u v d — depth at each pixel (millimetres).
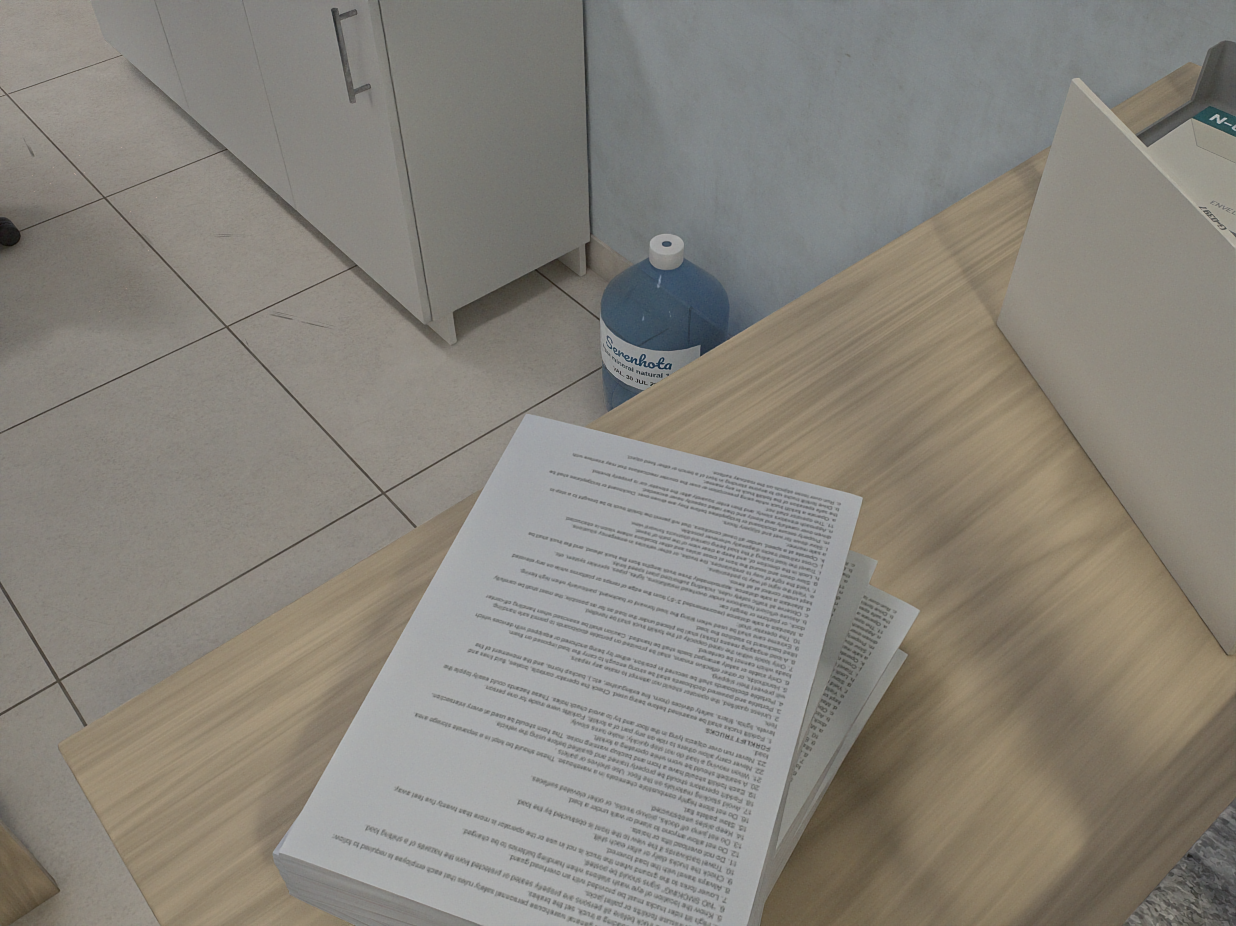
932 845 658
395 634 756
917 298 981
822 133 1787
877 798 677
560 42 2098
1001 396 900
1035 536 807
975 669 735
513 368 2316
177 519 2059
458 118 2043
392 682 589
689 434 876
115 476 2129
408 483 2112
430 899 515
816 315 967
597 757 560
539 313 2429
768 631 608
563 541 650
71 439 2193
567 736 568
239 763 695
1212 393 709
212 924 631
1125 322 783
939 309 971
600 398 2257
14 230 2577
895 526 814
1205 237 691
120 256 2569
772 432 876
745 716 575
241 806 677
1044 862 651
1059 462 854
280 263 2549
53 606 1935
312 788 684
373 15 1818
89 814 1687
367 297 2469
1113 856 653
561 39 2095
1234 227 1016
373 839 533
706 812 541
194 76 2632
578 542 649
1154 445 775
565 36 2097
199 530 2042
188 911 636
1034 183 1091
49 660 1864
